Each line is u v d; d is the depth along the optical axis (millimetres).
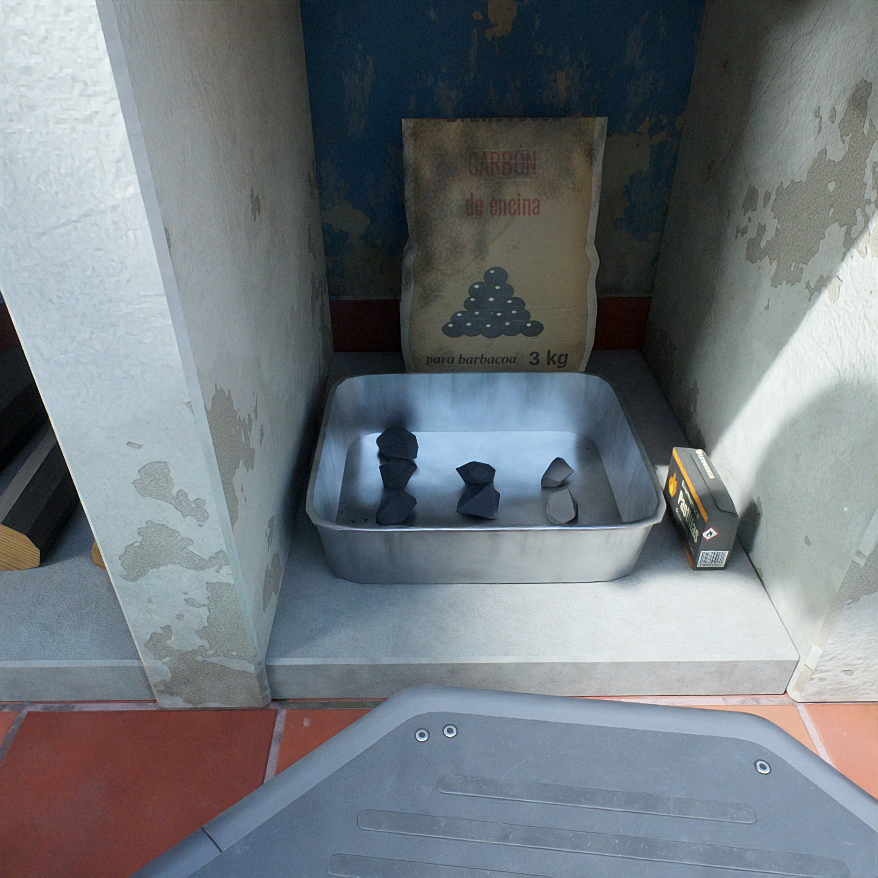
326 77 925
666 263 1026
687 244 941
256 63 647
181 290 447
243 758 641
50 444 828
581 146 875
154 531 548
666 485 825
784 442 687
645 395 1033
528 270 899
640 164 990
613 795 357
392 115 952
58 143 385
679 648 664
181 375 468
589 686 679
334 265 1072
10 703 691
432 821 347
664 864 332
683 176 954
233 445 561
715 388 853
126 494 527
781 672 668
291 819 350
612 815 351
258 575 637
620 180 1002
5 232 413
